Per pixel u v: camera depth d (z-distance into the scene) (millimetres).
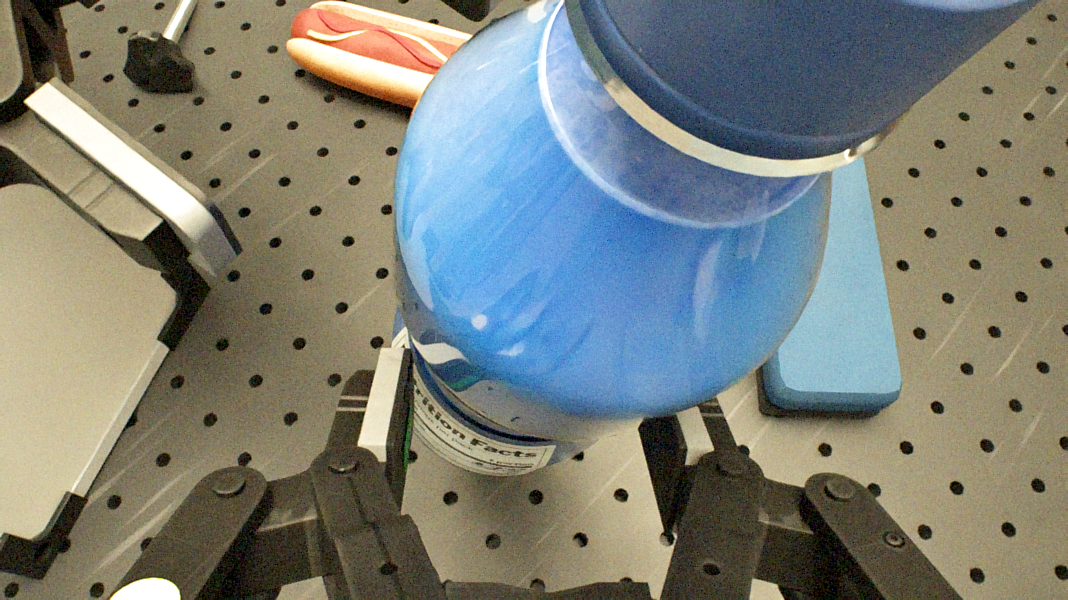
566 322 94
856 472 333
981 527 322
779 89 56
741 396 348
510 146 88
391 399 157
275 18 447
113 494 330
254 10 450
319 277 374
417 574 110
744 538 120
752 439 339
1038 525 323
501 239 92
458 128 96
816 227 96
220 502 127
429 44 396
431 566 112
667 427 159
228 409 346
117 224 126
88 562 318
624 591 119
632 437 340
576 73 84
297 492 138
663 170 83
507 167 89
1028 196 393
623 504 328
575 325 94
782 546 139
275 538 131
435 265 102
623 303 90
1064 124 412
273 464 335
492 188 91
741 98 59
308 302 369
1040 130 411
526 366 101
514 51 90
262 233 385
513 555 319
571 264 89
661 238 83
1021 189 395
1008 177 398
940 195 393
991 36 53
